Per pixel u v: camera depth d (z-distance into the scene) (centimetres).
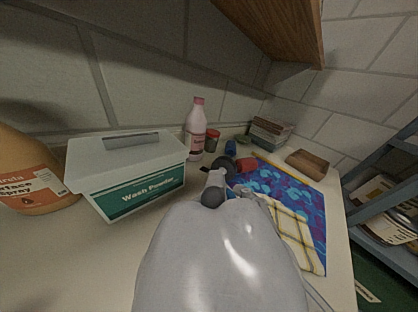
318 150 70.5
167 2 22.1
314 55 37.4
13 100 16.9
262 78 57.9
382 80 47.3
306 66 45.4
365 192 48.9
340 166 64.7
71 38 17.4
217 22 30.1
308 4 19.9
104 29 19.1
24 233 15.9
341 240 27.2
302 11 21.7
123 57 22.4
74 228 17.8
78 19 17.0
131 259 16.5
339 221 32.3
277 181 41.5
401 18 40.5
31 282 12.7
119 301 13.3
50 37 16.2
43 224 17.2
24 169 14.1
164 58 26.9
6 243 14.6
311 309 15.9
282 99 78.1
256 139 66.5
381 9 42.9
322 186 46.2
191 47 29.4
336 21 52.2
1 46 14.2
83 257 15.5
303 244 23.8
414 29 39.3
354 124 56.7
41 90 18.1
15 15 13.7
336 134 62.6
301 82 68.1
